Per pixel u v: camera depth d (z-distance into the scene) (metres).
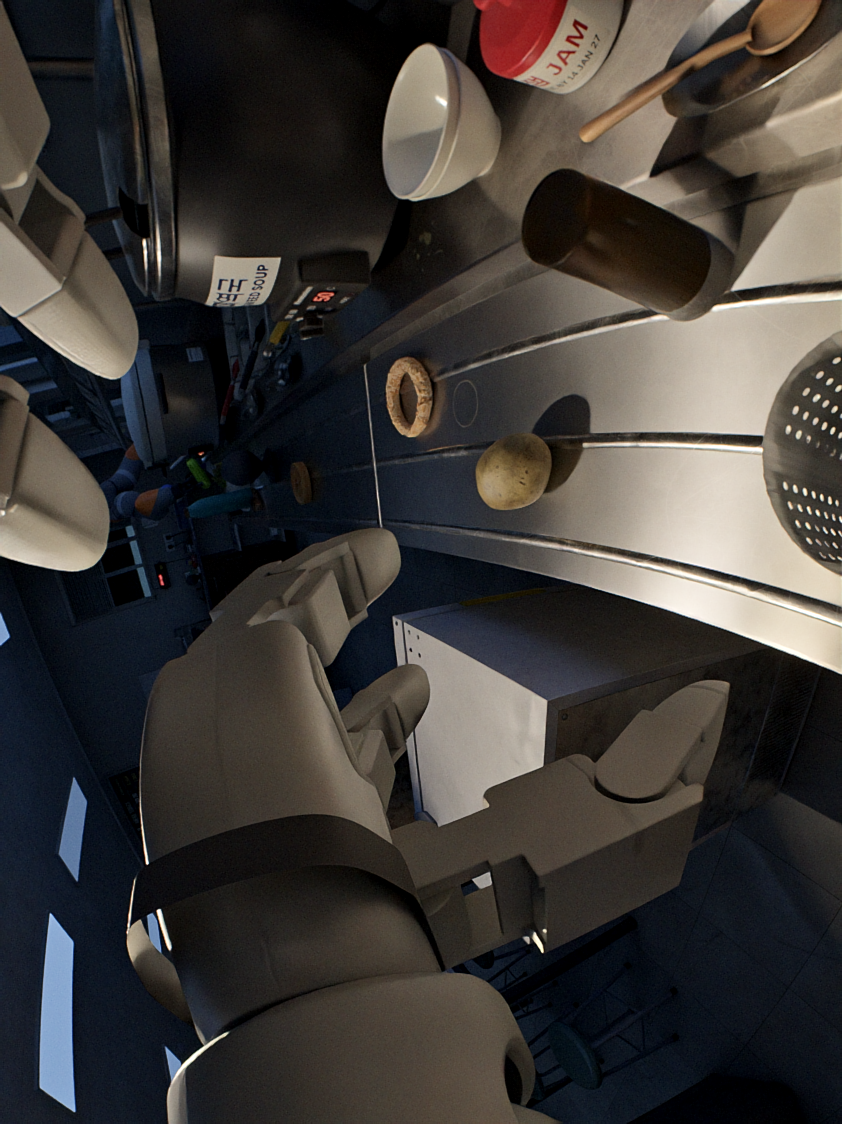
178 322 1.229
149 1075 3.207
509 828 0.086
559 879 0.081
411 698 0.189
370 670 3.760
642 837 0.083
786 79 0.095
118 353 0.077
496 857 0.082
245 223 0.284
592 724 0.658
